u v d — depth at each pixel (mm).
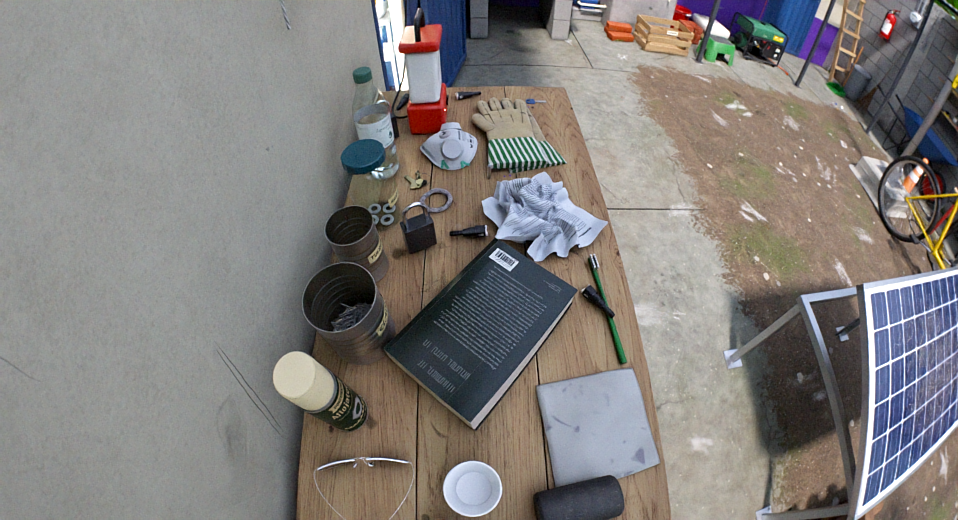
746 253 1665
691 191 1908
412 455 438
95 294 172
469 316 511
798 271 1599
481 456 440
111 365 179
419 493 409
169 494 205
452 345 486
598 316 558
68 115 133
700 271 1601
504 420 468
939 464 780
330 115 670
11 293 92
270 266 460
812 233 1759
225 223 356
